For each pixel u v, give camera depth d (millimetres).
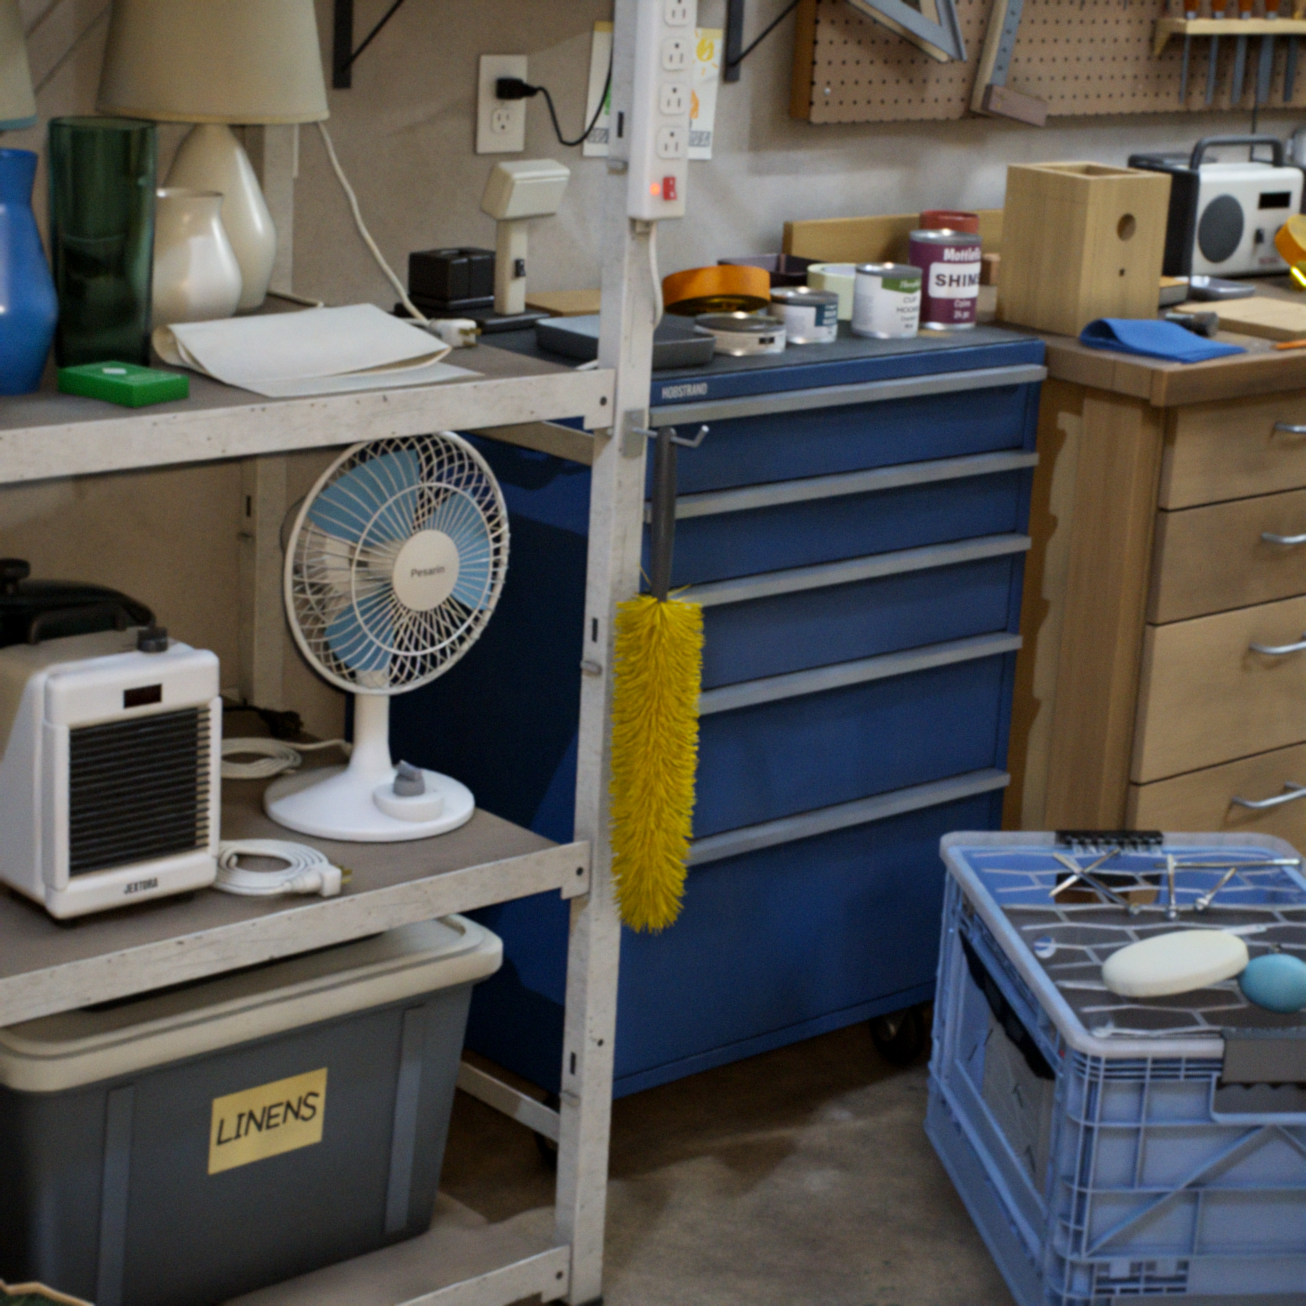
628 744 2809
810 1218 3279
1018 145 4080
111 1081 2652
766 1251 3197
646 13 2663
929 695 3451
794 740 3313
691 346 3105
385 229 3392
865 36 3768
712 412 3070
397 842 2861
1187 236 3992
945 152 3985
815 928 3414
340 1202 2921
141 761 2602
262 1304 2863
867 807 3392
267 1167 2839
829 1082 3640
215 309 2738
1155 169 4019
